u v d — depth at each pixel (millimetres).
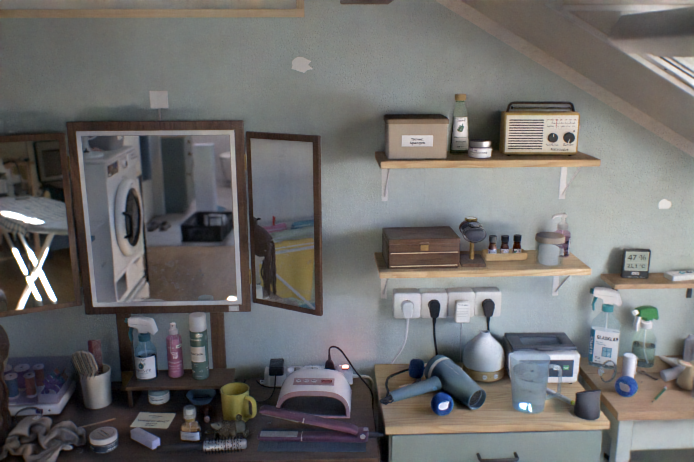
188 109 2000
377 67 1992
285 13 1929
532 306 2188
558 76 2019
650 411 1891
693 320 2221
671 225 2142
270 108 2008
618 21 1389
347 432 1802
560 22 1543
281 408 1819
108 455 1764
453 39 1982
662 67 1421
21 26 1927
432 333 2197
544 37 1800
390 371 2134
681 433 1943
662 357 2174
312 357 2200
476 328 2198
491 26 1977
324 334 2183
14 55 1945
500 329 2203
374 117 2026
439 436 1833
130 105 1990
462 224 2013
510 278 2163
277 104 2006
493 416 1868
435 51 1988
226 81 1985
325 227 2100
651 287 2070
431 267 1956
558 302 2188
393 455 1842
